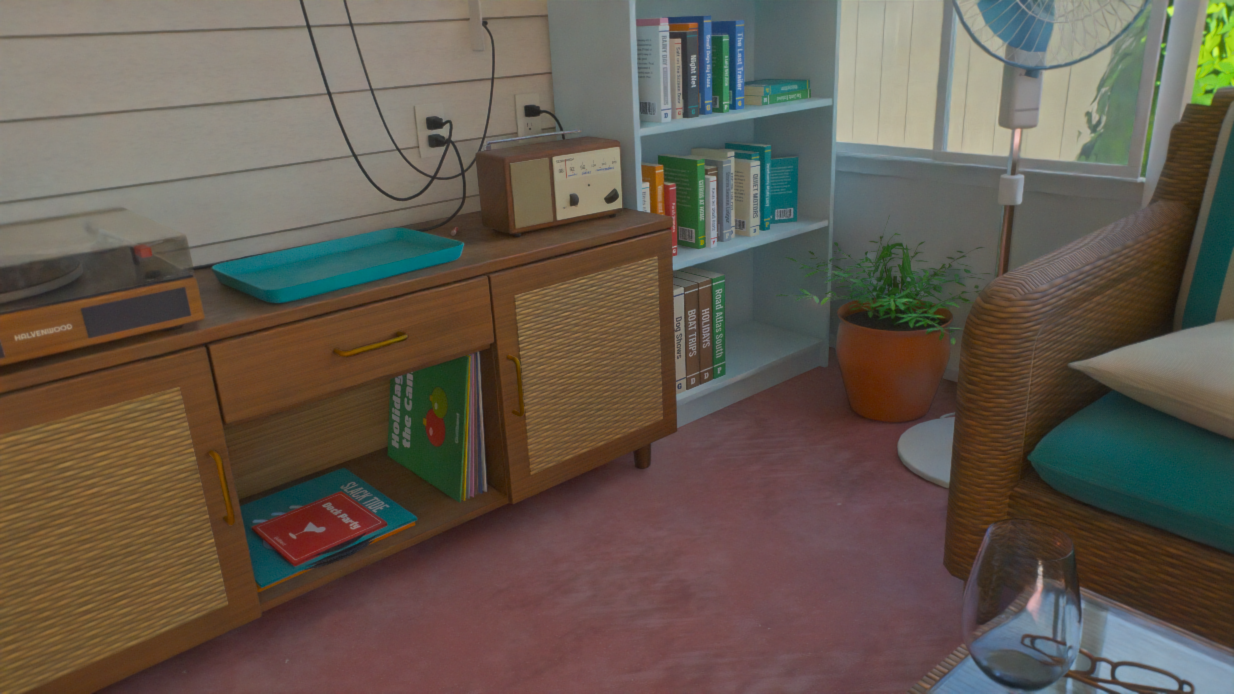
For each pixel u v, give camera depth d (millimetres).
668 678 1558
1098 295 1578
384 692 1560
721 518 2031
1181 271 1802
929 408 2476
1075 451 1424
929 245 2655
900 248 2536
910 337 2322
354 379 1627
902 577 1799
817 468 2228
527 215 1930
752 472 2223
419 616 1750
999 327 1422
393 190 2077
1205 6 2032
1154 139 2137
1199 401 1355
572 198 1974
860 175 2767
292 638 1708
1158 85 2802
